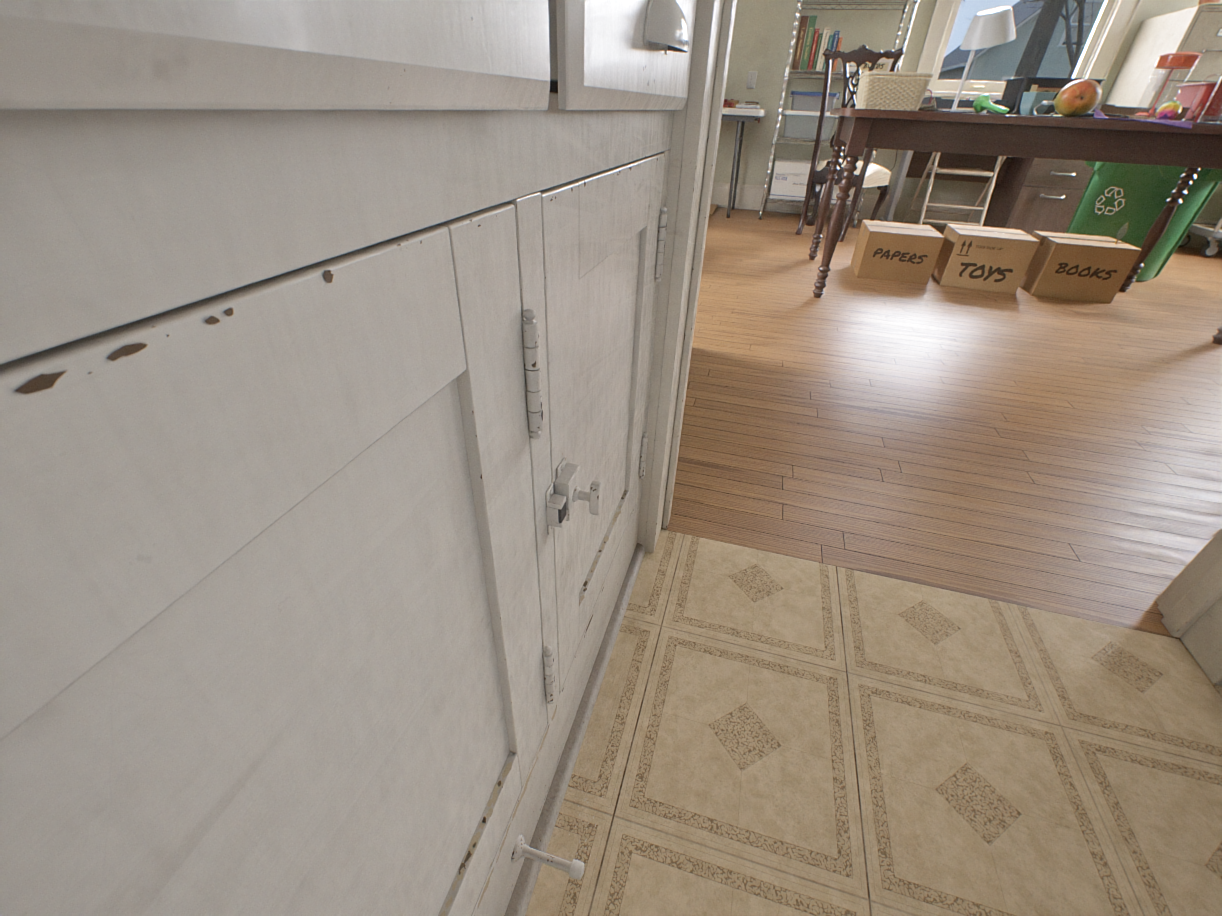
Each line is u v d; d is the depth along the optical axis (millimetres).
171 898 169
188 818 170
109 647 130
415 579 278
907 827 664
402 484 250
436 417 268
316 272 170
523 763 524
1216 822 683
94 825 142
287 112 150
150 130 118
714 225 3979
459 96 196
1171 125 1859
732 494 1222
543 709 562
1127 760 746
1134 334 2275
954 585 1012
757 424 1497
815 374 1798
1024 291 2780
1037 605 978
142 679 147
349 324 188
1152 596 1008
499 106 227
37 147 101
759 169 4506
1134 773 731
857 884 613
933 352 2008
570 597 587
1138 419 1616
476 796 432
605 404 613
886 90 2052
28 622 113
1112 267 2571
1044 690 832
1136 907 606
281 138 149
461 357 266
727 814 669
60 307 109
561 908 584
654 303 752
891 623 930
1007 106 2510
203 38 105
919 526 1153
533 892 595
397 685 280
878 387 1732
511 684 441
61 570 117
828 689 819
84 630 124
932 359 1950
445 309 245
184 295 132
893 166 4247
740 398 1627
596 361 541
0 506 105
